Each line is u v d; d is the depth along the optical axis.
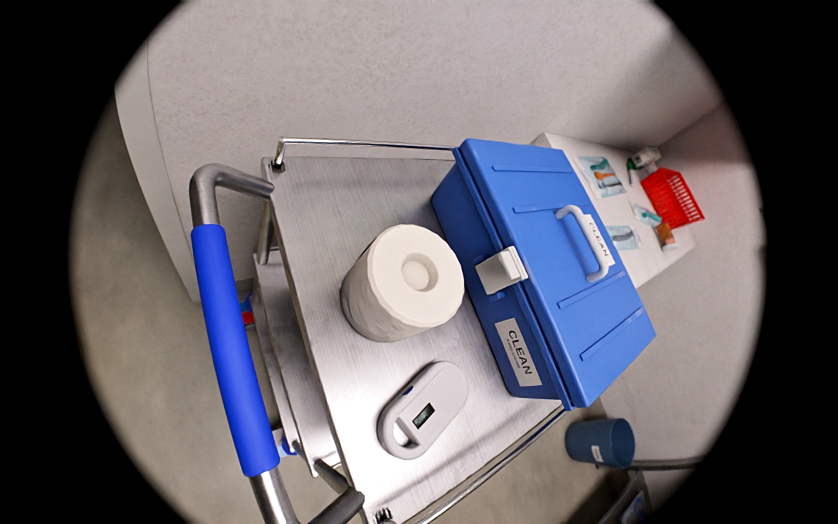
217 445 0.860
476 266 0.407
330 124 0.486
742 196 0.953
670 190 0.922
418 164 0.521
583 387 0.324
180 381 0.878
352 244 0.399
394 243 0.308
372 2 0.320
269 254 0.655
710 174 1.043
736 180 0.962
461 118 0.594
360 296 0.304
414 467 0.325
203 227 0.262
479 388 0.406
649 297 1.319
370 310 0.298
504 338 0.410
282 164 0.394
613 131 0.895
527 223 0.390
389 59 0.407
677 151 1.129
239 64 0.331
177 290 0.972
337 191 0.420
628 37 0.498
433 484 0.327
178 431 0.821
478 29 0.404
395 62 0.415
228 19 0.276
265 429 0.230
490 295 0.419
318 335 0.334
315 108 0.443
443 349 0.403
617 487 1.525
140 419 0.777
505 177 0.408
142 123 0.332
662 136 1.086
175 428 0.820
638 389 1.404
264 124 0.434
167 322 0.922
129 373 0.810
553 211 0.434
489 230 0.392
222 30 0.284
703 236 1.104
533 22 0.418
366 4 0.320
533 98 0.606
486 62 0.471
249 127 0.427
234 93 0.365
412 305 0.290
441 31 0.390
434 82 0.478
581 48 0.500
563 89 0.607
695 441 1.172
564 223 0.437
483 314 0.438
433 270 0.325
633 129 0.930
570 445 1.480
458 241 0.455
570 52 0.503
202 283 0.249
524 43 0.454
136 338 0.857
